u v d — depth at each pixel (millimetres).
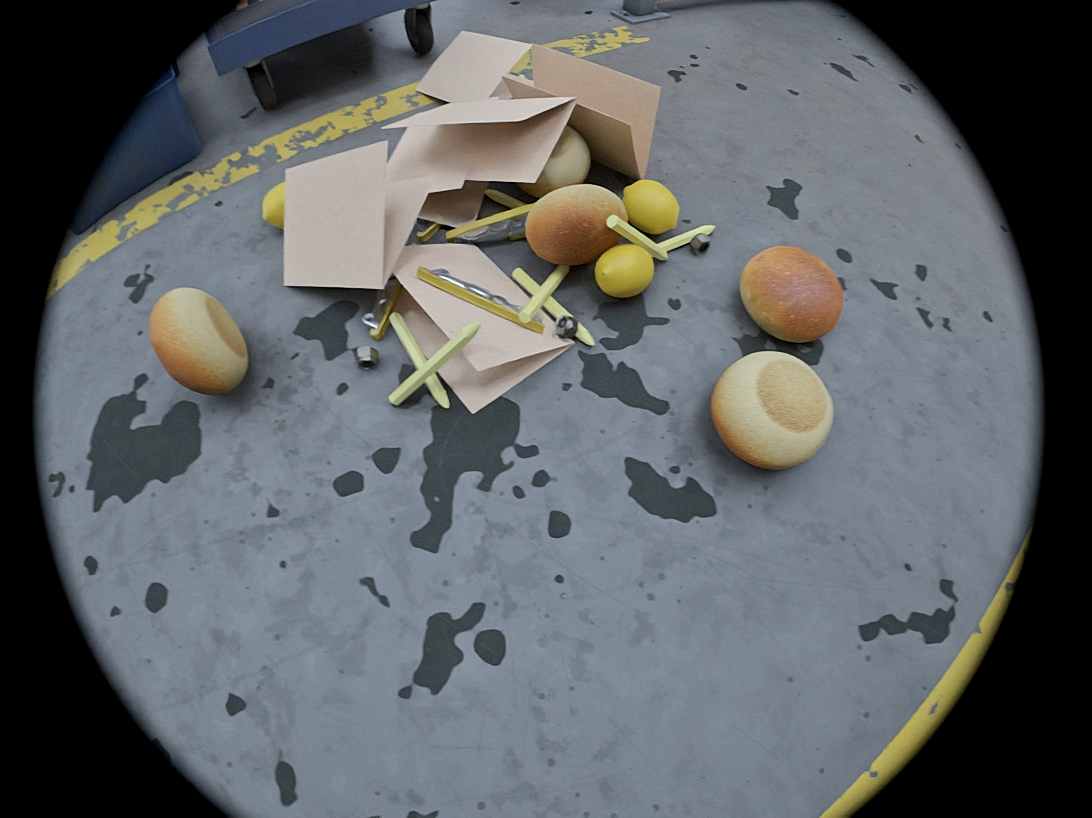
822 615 328
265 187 560
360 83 685
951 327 460
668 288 476
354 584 340
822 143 617
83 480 372
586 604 335
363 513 365
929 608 326
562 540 356
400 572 345
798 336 412
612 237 424
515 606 334
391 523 362
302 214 440
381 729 294
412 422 403
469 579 343
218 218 534
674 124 623
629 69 702
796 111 658
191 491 371
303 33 548
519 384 421
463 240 493
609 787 279
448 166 477
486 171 457
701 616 330
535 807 273
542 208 405
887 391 420
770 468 349
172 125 536
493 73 588
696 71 707
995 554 343
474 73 607
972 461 386
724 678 310
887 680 303
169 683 299
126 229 535
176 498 368
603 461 387
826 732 290
